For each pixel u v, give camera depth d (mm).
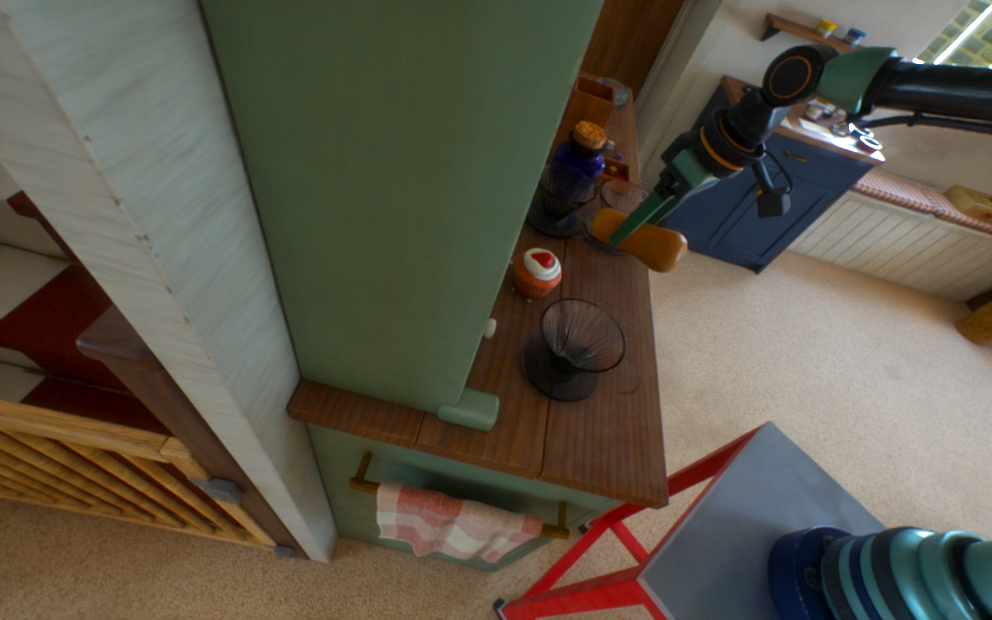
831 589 491
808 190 2025
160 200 220
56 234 961
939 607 409
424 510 595
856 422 1935
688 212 2225
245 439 437
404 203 280
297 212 301
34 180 196
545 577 1054
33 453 664
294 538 898
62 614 968
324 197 287
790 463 676
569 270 737
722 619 512
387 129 241
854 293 2595
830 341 2250
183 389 360
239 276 312
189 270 256
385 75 219
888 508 1691
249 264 321
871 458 1827
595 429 561
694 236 2326
